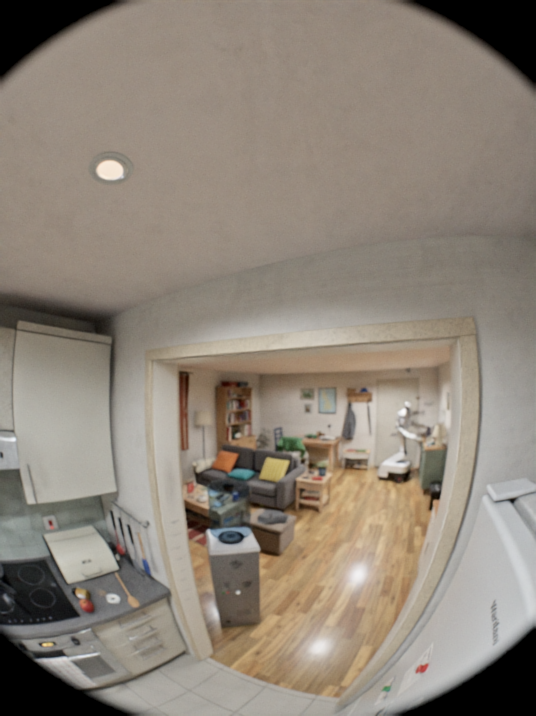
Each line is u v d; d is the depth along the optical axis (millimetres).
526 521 147
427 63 79
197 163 318
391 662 266
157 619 691
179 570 842
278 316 673
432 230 452
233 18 63
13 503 640
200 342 805
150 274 735
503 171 195
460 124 156
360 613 1167
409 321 491
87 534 902
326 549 2341
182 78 150
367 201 403
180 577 833
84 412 923
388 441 5251
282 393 6768
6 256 415
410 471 4336
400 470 4116
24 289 664
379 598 1305
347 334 561
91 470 899
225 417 5352
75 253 528
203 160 313
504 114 83
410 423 4612
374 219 458
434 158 248
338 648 796
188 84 162
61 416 818
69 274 641
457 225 404
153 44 81
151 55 98
